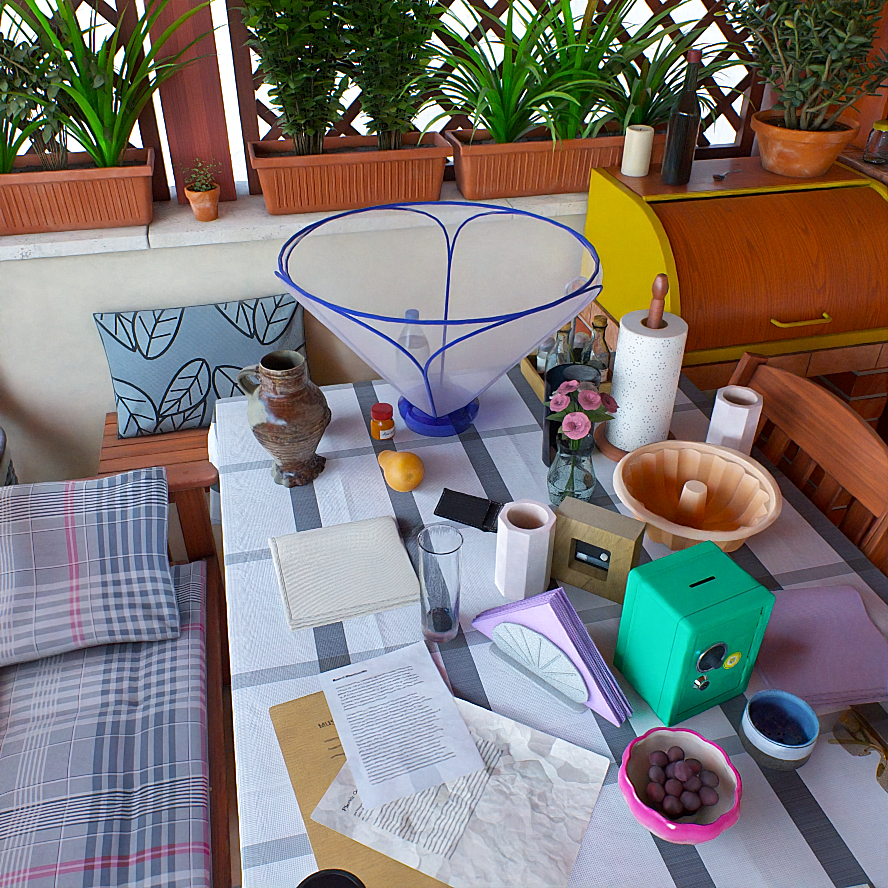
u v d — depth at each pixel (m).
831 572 1.253
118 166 2.019
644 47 2.161
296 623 1.155
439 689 1.058
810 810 0.932
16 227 1.967
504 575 1.183
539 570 1.170
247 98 2.110
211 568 1.770
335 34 1.939
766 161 2.133
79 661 1.492
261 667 1.093
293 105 1.998
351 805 0.928
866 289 1.983
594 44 2.068
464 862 0.876
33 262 1.978
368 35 1.972
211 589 1.718
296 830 0.907
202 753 1.360
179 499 1.709
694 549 1.033
